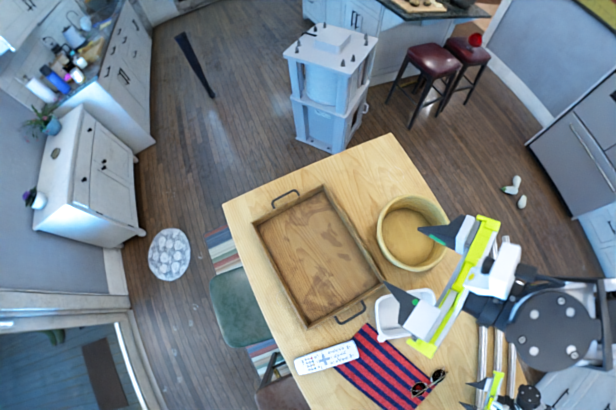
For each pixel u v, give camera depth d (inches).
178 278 59.77
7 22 21.59
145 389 44.87
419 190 30.64
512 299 6.92
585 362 3.89
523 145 77.15
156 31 110.42
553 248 62.09
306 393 22.00
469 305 8.07
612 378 27.62
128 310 54.72
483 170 72.36
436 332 8.27
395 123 78.30
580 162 53.66
